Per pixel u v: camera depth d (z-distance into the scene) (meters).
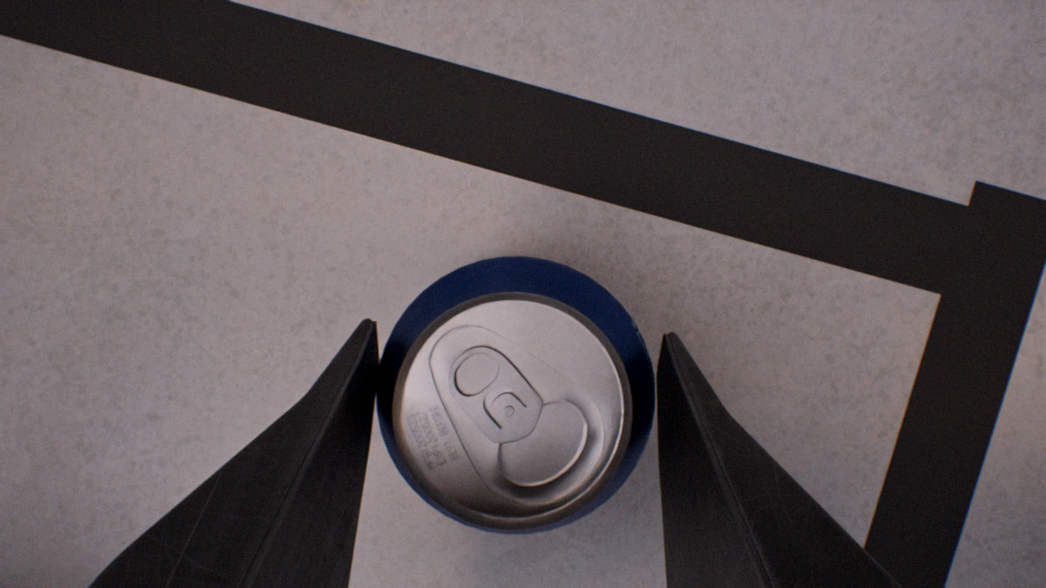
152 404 0.254
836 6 0.247
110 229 0.251
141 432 0.254
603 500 0.146
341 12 0.247
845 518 0.256
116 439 0.254
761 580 0.092
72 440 0.254
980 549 0.257
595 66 0.248
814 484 0.255
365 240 0.251
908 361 0.253
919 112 0.249
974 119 0.249
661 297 0.252
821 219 0.250
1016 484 0.255
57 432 0.254
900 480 0.255
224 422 0.254
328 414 0.117
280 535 0.097
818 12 0.247
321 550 0.116
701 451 0.118
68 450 0.255
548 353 0.133
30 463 0.255
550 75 0.248
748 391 0.254
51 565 0.257
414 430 0.134
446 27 0.247
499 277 0.139
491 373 0.134
